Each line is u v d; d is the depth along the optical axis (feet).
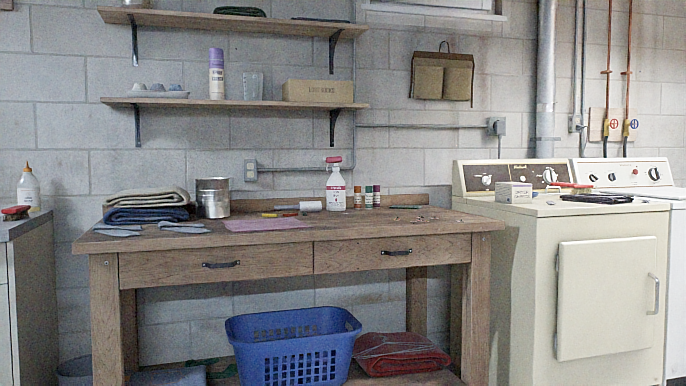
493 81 9.386
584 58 9.875
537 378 6.887
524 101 9.610
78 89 7.376
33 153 7.254
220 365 7.859
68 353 7.559
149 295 7.843
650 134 10.558
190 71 7.812
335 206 8.130
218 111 7.971
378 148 8.810
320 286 8.649
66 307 7.511
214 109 7.951
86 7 7.343
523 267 7.006
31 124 7.228
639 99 10.420
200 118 7.898
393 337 8.240
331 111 8.494
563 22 9.756
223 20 7.289
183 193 6.909
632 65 10.312
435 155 9.131
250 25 7.585
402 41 8.807
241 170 8.134
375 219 7.146
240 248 6.044
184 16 7.064
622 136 10.266
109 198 6.663
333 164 8.152
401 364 7.544
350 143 8.648
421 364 7.576
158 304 7.891
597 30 10.001
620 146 10.350
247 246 6.067
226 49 7.949
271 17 8.128
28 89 7.189
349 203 8.629
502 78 9.438
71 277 7.504
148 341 7.881
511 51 9.455
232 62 7.995
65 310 7.509
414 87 8.850
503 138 9.525
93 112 7.451
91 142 7.469
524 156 9.690
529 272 6.887
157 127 7.722
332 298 8.726
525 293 6.979
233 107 7.796
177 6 7.695
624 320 7.127
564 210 6.825
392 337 8.236
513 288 7.231
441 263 6.852
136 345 7.574
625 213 7.152
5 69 7.091
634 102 10.387
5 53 7.083
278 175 8.318
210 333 8.153
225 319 8.210
